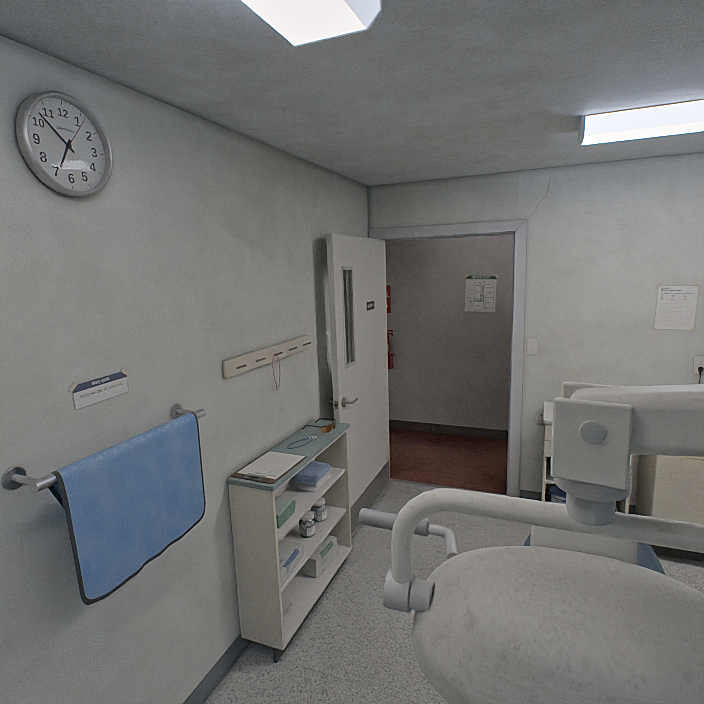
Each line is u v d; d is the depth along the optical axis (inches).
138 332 64.60
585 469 16.95
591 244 123.98
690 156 112.91
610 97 71.57
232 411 84.90
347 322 123.21
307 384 111.65
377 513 28.34
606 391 17.29
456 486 154.38
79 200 55.79
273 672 85.48
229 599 86.07
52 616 54.51
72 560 56.61
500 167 121.79
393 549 21.70
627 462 16.24
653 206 117.42
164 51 51.85
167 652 71.91
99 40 48.93
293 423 106.01
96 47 50.41
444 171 124.57
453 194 134.81
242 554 86.02
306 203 108.00
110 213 59.80
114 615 62.57
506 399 190.51
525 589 19.01
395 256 197.43
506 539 123.98
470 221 134.36
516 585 19.27
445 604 20.56
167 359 69.76
